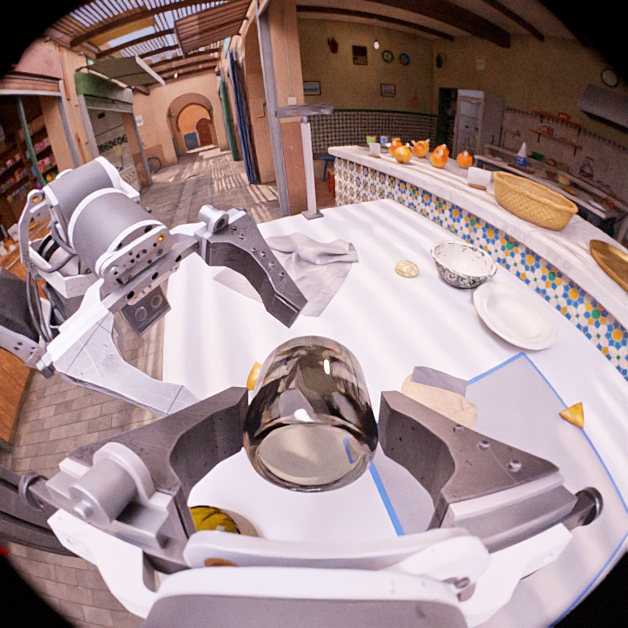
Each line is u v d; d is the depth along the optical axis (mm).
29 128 1680
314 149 4240
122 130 4952
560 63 1376
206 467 89
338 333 460
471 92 2724
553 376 338
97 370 96
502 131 3022
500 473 54
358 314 491
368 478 280
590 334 421
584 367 334
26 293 171
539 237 501
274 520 249
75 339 97
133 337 1656
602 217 1031
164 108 7279
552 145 2308
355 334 455
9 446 877
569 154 2112
